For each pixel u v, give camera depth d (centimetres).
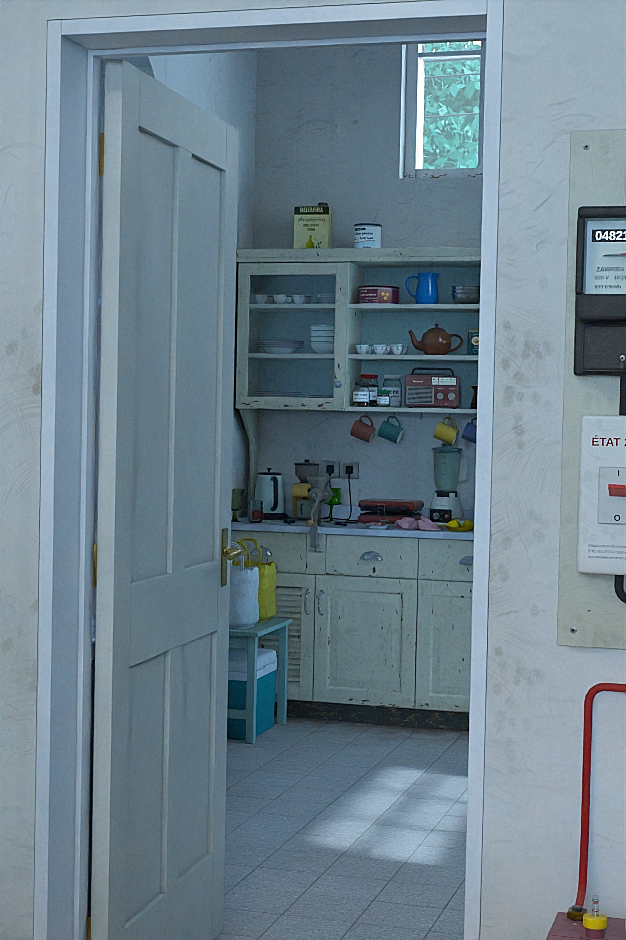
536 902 293.7
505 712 294.3
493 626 294.4
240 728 672.3
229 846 507.3
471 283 740.2
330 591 711.7
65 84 317.6
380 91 753.0
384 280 751.6
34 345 318.4
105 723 338.8
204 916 406.6
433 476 751.2
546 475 290.9
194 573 390.4
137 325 350.6
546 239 289.7
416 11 295.1
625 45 284.8
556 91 288.4
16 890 323.0
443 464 749.7
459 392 725.0
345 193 759.1
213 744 410.9
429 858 498.4
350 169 758.1
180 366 375.6
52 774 321.6
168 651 374.8
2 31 318.4
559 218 289.0
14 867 322.9
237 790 582.7
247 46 317.7
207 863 407.7
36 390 318.6
